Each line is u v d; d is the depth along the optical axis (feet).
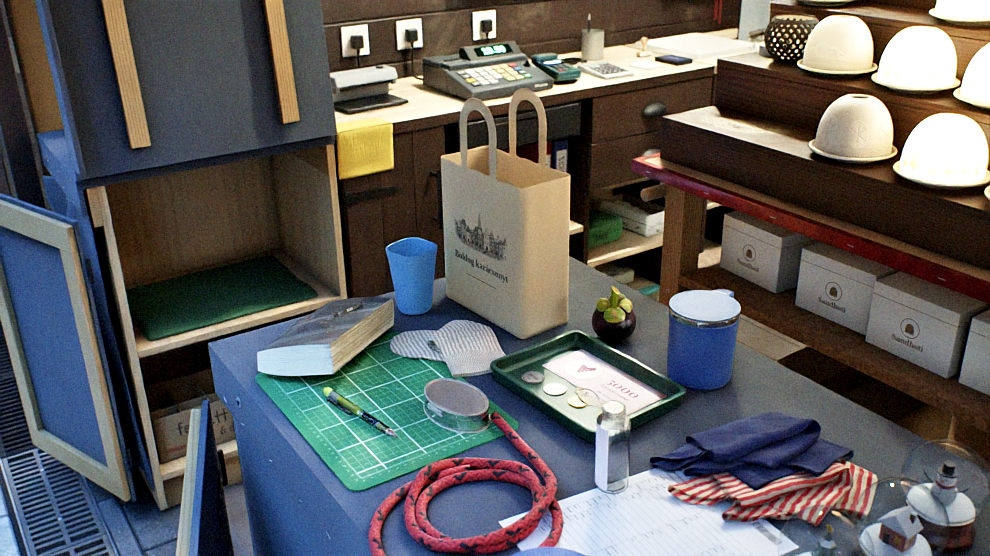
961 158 3.725
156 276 8.402
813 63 4.577
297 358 3.816
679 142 4.921
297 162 8.071
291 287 8.056
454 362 3.979
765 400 3.715
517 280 4.111
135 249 8.214
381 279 8.220
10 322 7.630
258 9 6.781
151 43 6.432
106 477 7.522
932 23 4.432
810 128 4.667
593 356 4.032
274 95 6.996
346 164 7.637
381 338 4.234
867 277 4.385
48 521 7.697
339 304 4.258
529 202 3.965
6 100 7.438
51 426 7.975
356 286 8.098
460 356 4.008
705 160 4.793
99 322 7.540
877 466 3.304
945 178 3.761
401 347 4.122
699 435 3.372
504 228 4.093
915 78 4.170
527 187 3.930
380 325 4.148
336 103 8.222
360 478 3.275
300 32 6.993
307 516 3.716
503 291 4.229
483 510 3.115
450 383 3.712
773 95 4.813
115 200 7.976
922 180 3.793
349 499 3.180
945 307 4.030
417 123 7.889
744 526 3.018
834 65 4.509
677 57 9.842
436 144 8.072
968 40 4.283
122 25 6.249
